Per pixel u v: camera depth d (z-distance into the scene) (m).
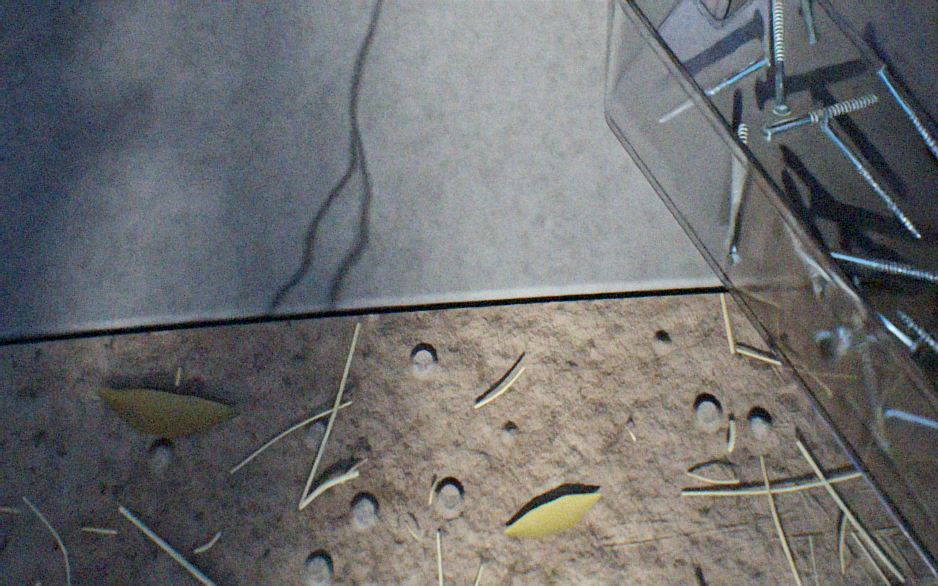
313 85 0.494
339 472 0.432
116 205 0.477
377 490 0.429
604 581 0.415
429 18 0.505
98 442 0.441
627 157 0.475
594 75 0.490
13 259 0.470
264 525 0.427
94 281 0.465
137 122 0.491
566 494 0.426
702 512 0.422
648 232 0.462
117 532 0.429
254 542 0.425
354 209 0.471
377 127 0.485
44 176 0.483
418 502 0.427
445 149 0.480
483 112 0.486
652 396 0.439
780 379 0.440
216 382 0.448
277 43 0.503
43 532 0.430
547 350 0.447
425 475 0.431
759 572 0.414
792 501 0.423
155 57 0.503
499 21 0.503
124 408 0.443
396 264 0.461
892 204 0.450
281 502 0.429
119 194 0.479
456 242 0.464
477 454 0.433
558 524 0.420
